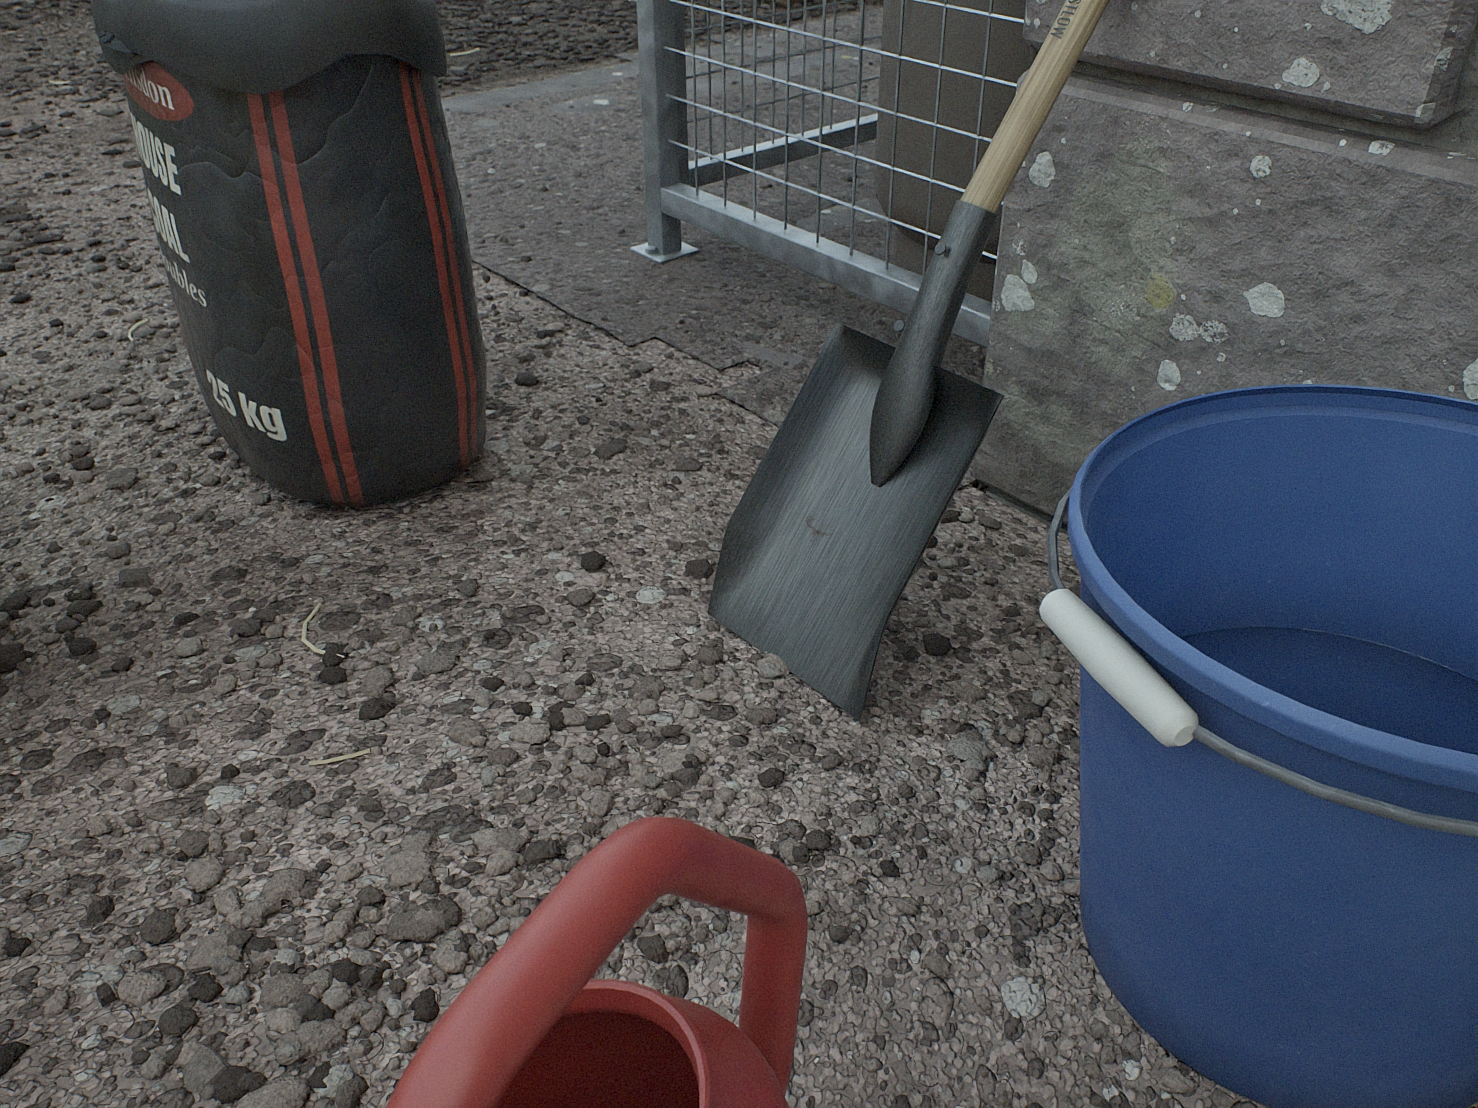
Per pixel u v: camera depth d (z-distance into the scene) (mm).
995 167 830
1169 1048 656
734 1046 457
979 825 792
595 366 1325
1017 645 938
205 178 946
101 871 764
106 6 958
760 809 802
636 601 985
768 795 806
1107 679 532
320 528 1072
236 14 860
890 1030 670
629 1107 535
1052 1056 658
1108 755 603
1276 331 853
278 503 1105
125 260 1569
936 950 713
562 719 865
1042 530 1067
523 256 1550
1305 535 729
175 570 1020
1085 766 649
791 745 850
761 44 2473
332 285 965
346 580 1009
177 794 816
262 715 878
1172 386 929
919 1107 634
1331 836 508
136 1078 650
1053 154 934
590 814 799
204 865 761
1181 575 727
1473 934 518
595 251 1575
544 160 1874
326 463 1045
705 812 800
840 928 718
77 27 2595
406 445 1055
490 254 1567
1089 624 550
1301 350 845
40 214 1698
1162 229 889
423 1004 679
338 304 972
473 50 2443
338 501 1074
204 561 1030
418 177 972
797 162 1865
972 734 851
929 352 855
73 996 691
